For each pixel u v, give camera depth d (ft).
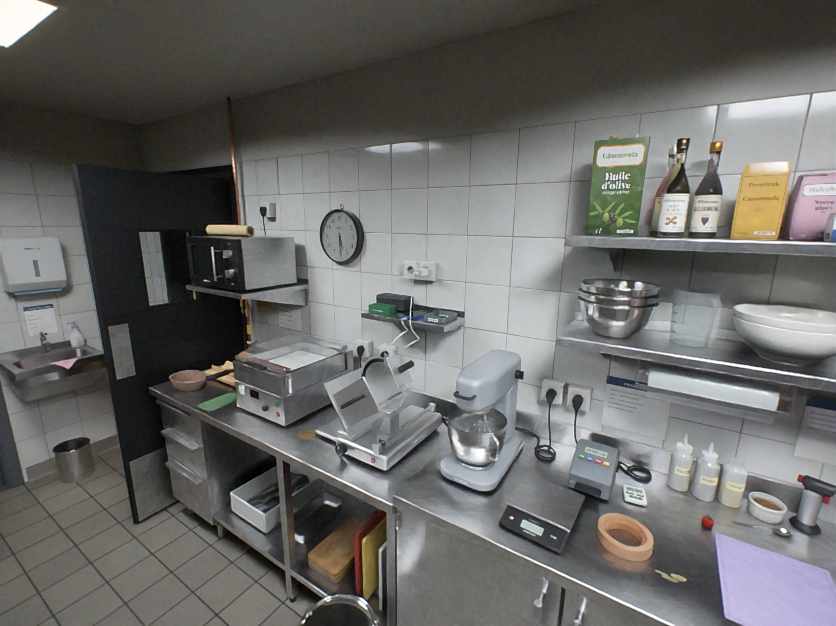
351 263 6.810
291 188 7.286
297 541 6.493
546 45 4.561
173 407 6.870
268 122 7.303
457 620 4.125
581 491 4.326
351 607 4.800
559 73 4.540
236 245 6.263
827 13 3.352
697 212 3.741
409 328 6.379
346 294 7.006
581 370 5.008
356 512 7.156
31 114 8.211
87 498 8.383
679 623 2.902
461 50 5.109
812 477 3.775
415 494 4.248
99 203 6.499
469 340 5.814
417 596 4.391
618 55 4.204
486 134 5.129
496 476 4.357
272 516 6.684
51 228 8.700
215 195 8.093
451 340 5.984
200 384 7.089
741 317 3.522
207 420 6.200
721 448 4.335
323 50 5.433
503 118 4.974
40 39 5.196
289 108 6.950
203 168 8.586
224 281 6.607
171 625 5.776
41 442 9.026
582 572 3.318
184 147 8.935
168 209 7.385
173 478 7.649
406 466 4.951
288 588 6.090
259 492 7.576
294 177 7.192
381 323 6.683
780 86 3.583
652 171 4.224
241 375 6.155
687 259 4.196
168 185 7.332
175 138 9.068
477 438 4.219
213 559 6.909
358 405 4.779
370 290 6.685
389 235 6.264
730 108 3.795
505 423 4.579
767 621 2.918
